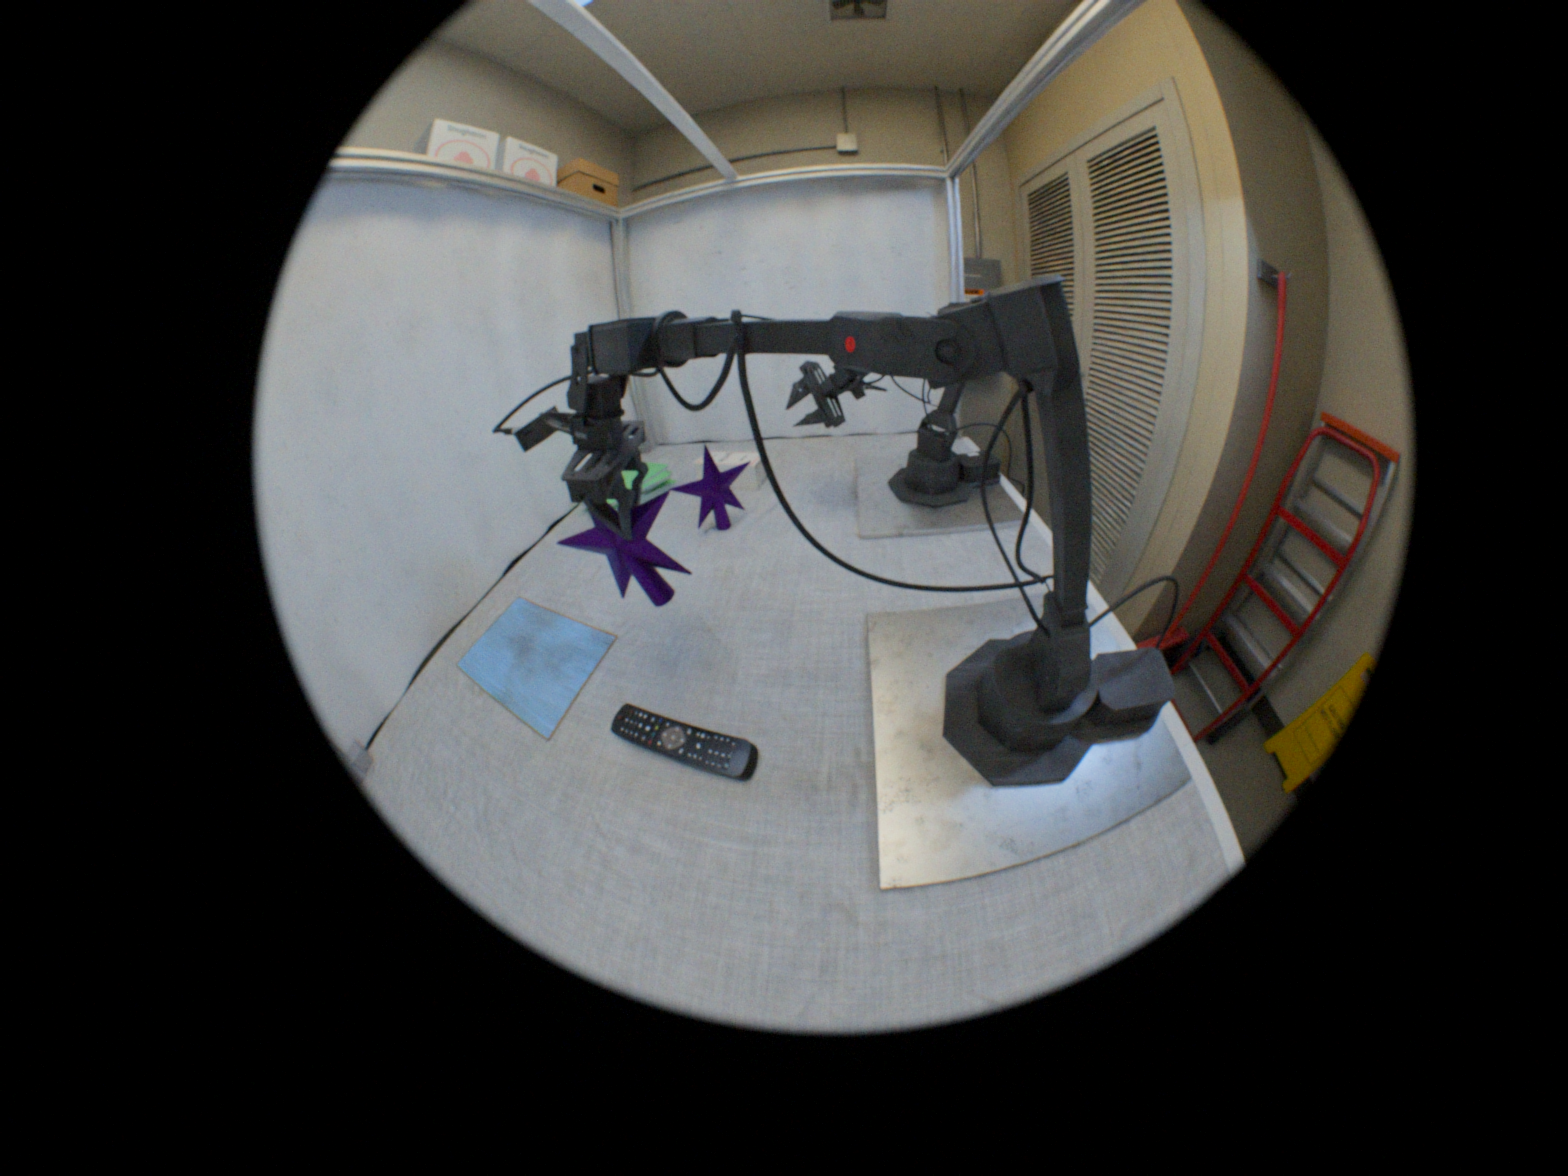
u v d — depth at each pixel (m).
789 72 1.042
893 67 1.009
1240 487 0.528
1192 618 0.753
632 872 0.122
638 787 0.220
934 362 0.144
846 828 0.202
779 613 0.496
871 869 0.157
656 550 0.364
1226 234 0.342
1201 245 0.431
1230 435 0.478
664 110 0.411
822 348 0.188
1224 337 0.447
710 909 0.105
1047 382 0.145
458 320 0.402
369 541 0.199
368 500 0.208
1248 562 0.514
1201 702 0.602
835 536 0.681
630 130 1.253
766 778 0.256
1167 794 0.119
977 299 0.188
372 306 0.180
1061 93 0.686
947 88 1.148
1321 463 0.357
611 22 0.398
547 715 0.271
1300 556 0.418
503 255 0.487
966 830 0.176
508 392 0.588
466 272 0.391
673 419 1.222
